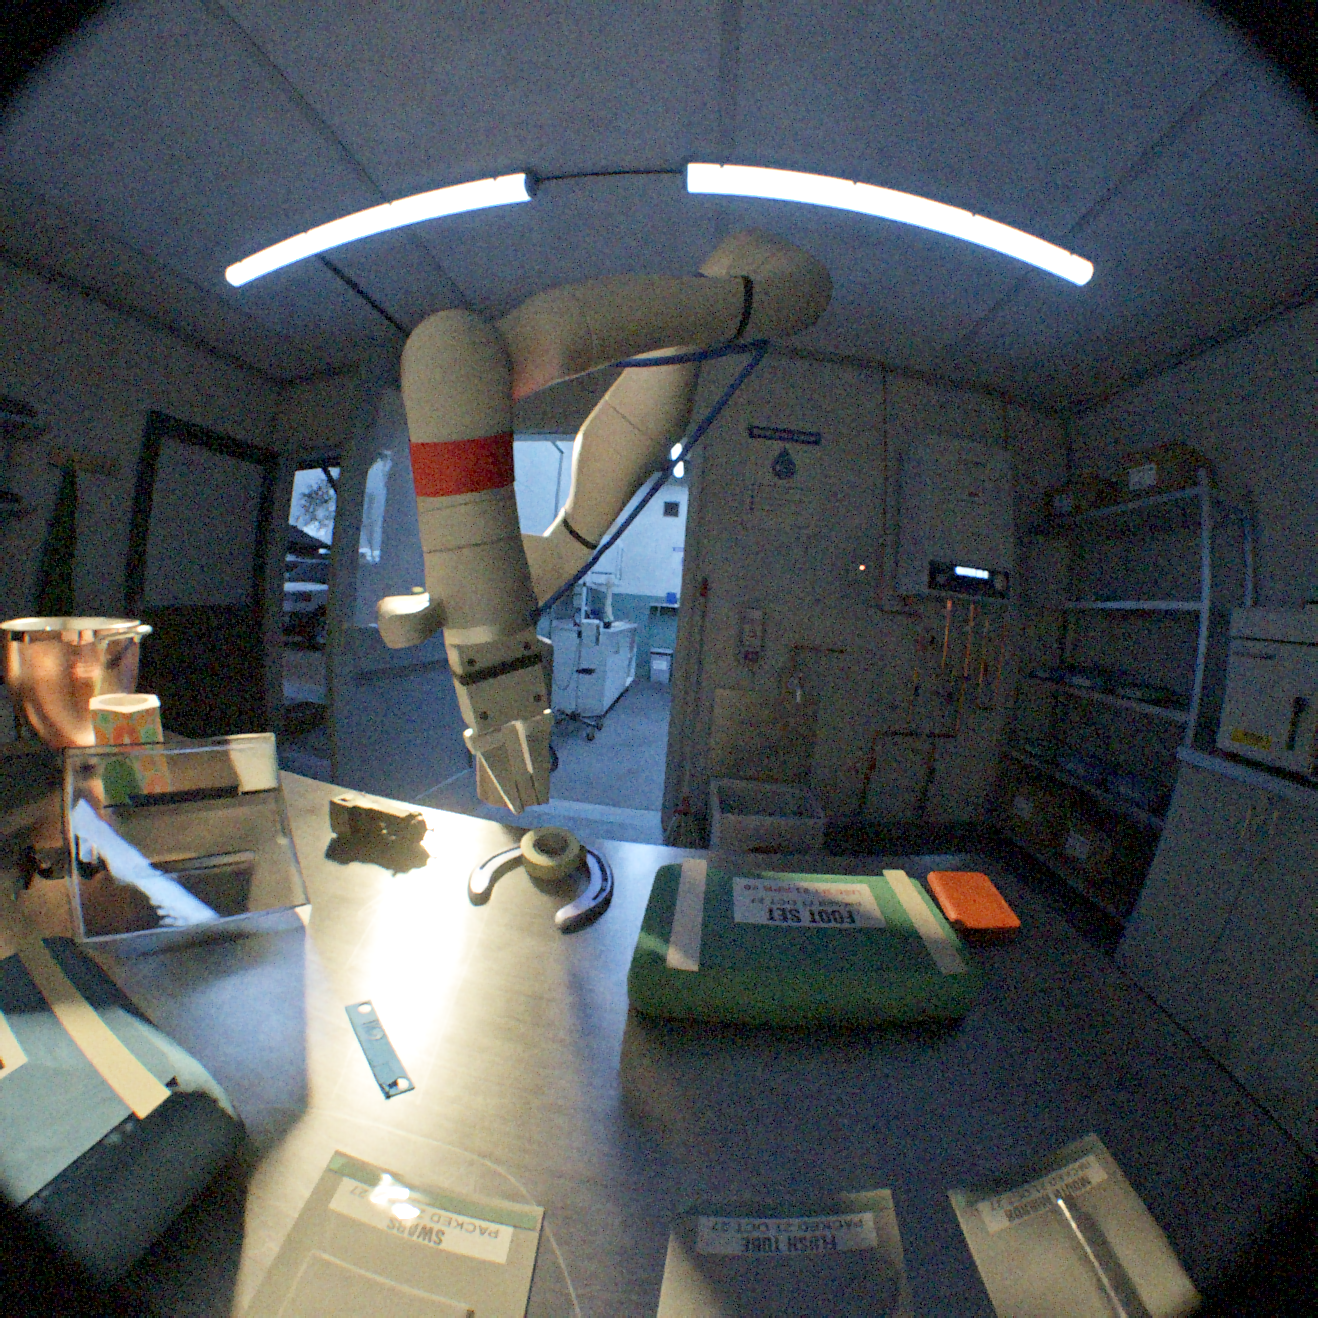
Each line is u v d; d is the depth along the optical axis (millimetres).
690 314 313
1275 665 592
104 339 1034
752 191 1073
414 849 412
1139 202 571
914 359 2034
